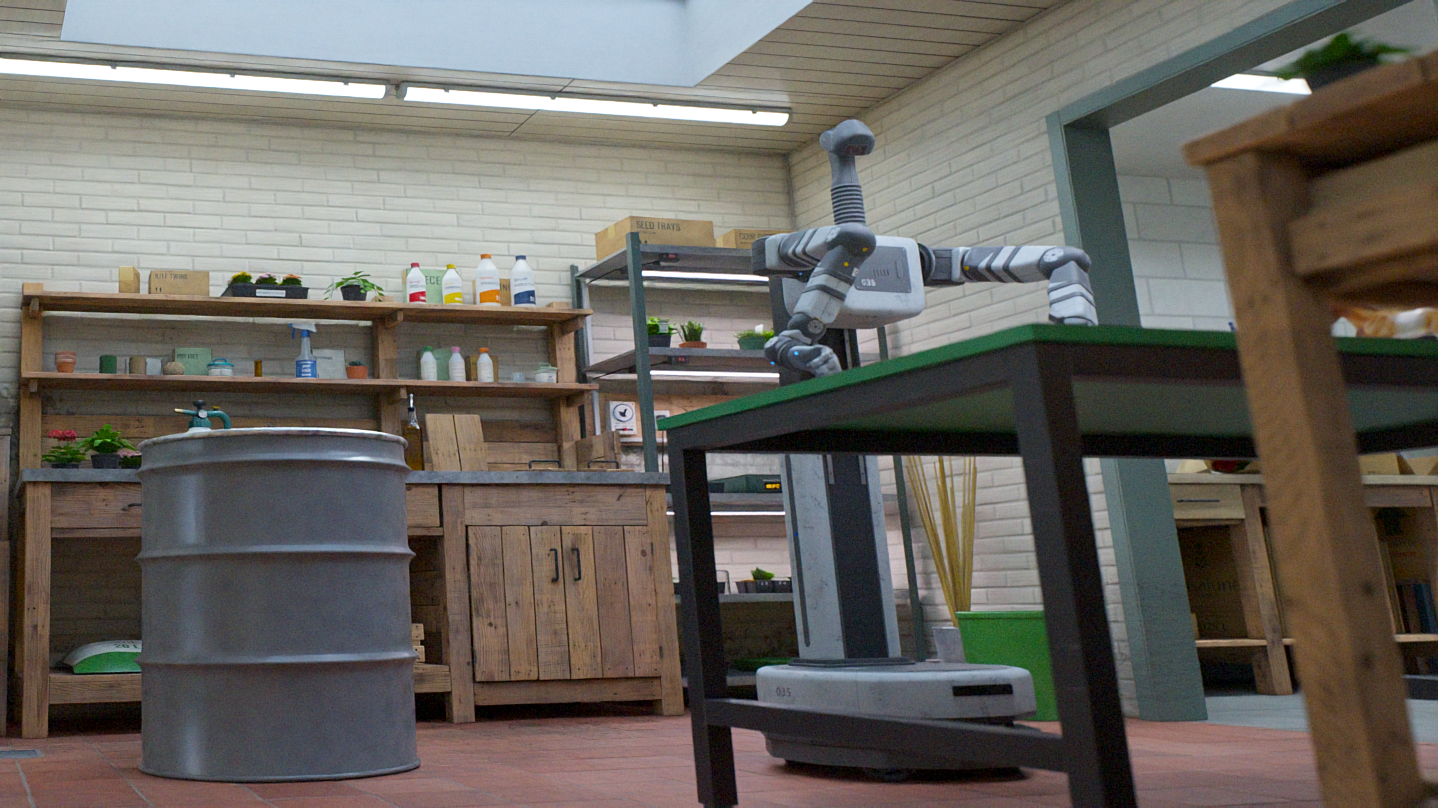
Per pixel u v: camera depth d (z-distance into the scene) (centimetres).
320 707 284.3
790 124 529.7
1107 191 418.6
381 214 518.1
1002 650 396.3
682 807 237.5
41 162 493.5
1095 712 154.8
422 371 487.0
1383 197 110.5
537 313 496.7
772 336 514.0
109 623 462.2
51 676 389.5
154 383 465.2
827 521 300.9
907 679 265.7
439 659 433.4
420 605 483.1
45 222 489.0
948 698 263.1
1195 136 550.9
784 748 281.7
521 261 505.1
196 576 294.0
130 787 276.2
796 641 516.1
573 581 427.8
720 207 551.6
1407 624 571.7
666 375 529.2
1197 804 231.3
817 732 200.7
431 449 460.0
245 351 494.2
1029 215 434.3
